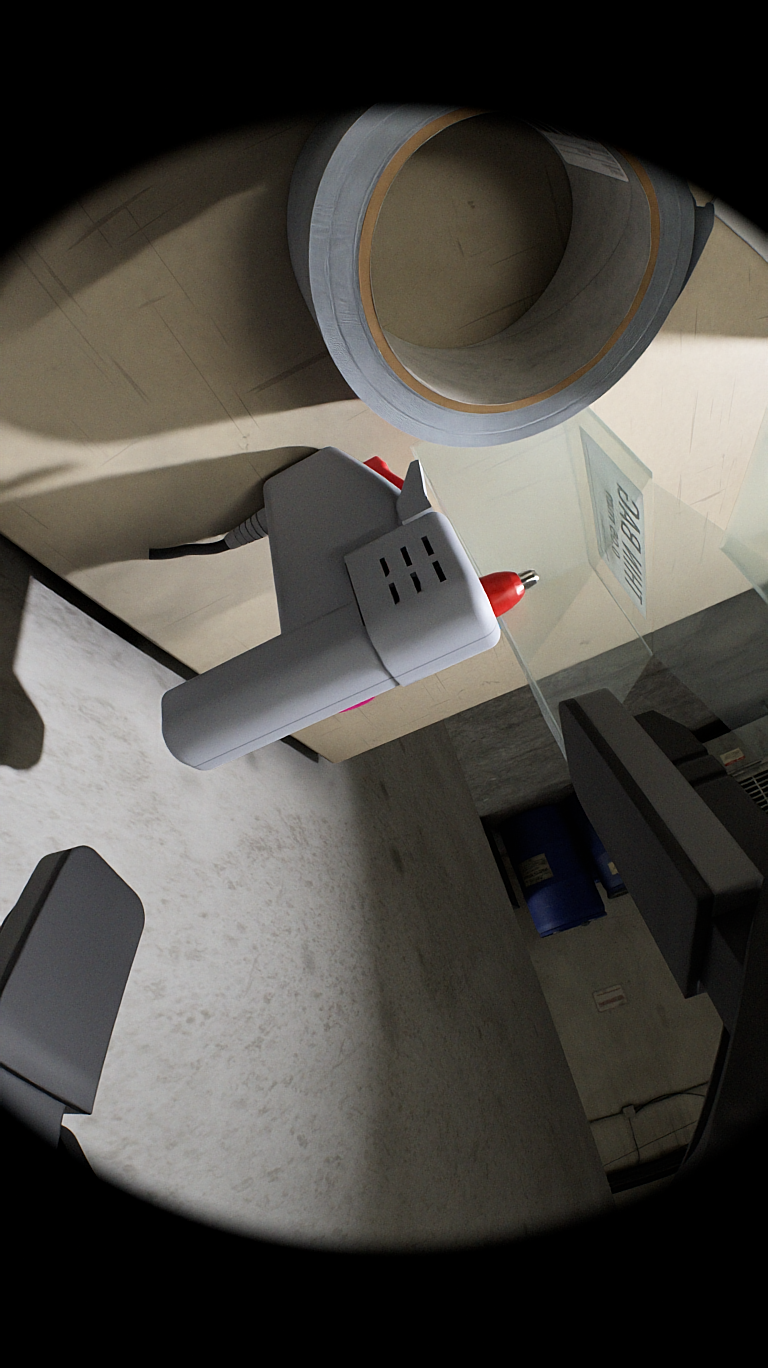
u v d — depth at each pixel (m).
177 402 0.169
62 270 0.125
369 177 0.097
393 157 0.094
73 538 0.200
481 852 1.116
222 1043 0.203
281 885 0.306
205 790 0.276
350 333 0.126
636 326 0.141
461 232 0.146
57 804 0.182
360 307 0.121
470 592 0.136
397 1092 0.318
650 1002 4.317
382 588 0.146
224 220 0.128
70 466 0.175
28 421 0.157
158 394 0.164
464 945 0.646
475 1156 0.379
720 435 0.242
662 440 0.237
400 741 0.808
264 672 0.151
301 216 0.111
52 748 0.190
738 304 0.183
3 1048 0.053
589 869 4.273
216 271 0.139
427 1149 0.315
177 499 0.200
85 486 0.183
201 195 0.120
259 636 0.280
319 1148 0.222
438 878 0.669
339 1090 0.262
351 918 0.376
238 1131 0.185
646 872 0.057
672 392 0.215
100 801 0.203
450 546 0.144
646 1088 3.995
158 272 0.134
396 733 0.423
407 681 0.153
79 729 0.208
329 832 0.406
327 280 0.114
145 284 0.136
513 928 1.090
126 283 0.134
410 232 0.143
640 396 0.213
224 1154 0.172
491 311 0.170
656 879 0.054
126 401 0.163
